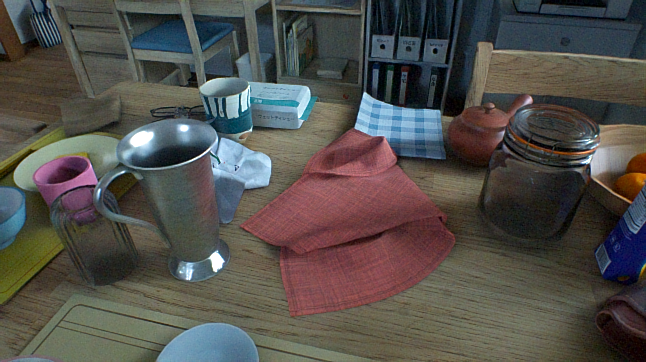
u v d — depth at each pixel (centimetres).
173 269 47.6
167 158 44.5
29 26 324.0
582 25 161.8
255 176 60.3
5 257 49.4
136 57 203.6
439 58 193.8
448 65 193.6
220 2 184.6
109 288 46.2
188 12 179.9
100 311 43.2
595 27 161.7
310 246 49.7
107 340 40.5
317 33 232.3
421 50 208.8
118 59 218.1
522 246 51.2
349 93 212.6
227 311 43.7
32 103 248.2
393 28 219.5
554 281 46.8
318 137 72.6
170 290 46.0
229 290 46.0
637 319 38.6
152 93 87.5
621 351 38.7
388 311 43.7
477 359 39.3
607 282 46.6
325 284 46.4
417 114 78.0
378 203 57.0
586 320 42.6
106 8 200.8
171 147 44.0
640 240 42.6
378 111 79.1
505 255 50.0
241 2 182.2
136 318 42.6
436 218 53.1
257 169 62.4
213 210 44.1
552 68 81.6
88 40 215.8
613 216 55.7
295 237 51.7
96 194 35.5
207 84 67.6
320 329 42.0
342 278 47.0
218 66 263.5
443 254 49.9
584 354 39.6
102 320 42.4
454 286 46.3
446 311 43.7
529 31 168.0
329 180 61.6
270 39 244.0
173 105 82.9
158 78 232.5
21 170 61.2
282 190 60.5
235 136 67.5
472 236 52.7
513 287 46.2
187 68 258.7
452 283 46.7
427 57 194.9
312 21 229.0
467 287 46.2
